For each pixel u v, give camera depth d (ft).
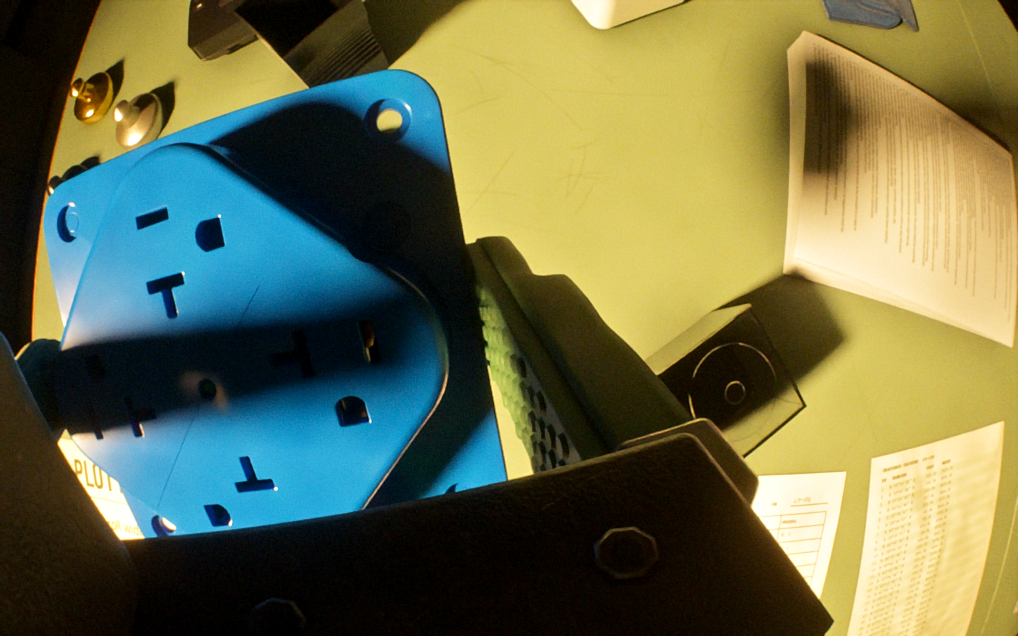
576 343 0.238
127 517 1.319
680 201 1.252
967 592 1.137
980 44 1.186
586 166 1.269
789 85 1.237
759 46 1.249
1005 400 1.158
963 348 1.181
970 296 1.086
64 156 1.382
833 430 1.209
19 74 3.842
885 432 1.196
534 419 0.239
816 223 1.127
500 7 1.296
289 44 1.226
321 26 0.969
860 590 1.179
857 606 1.177
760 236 1.237
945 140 1.101
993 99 1.181
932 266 1.099
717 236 1.244
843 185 1.124
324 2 1.168
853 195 1.122
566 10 1.285
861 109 1.124
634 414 0.192
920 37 1.210
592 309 0.267
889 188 1.114
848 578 1.187
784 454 1.217
